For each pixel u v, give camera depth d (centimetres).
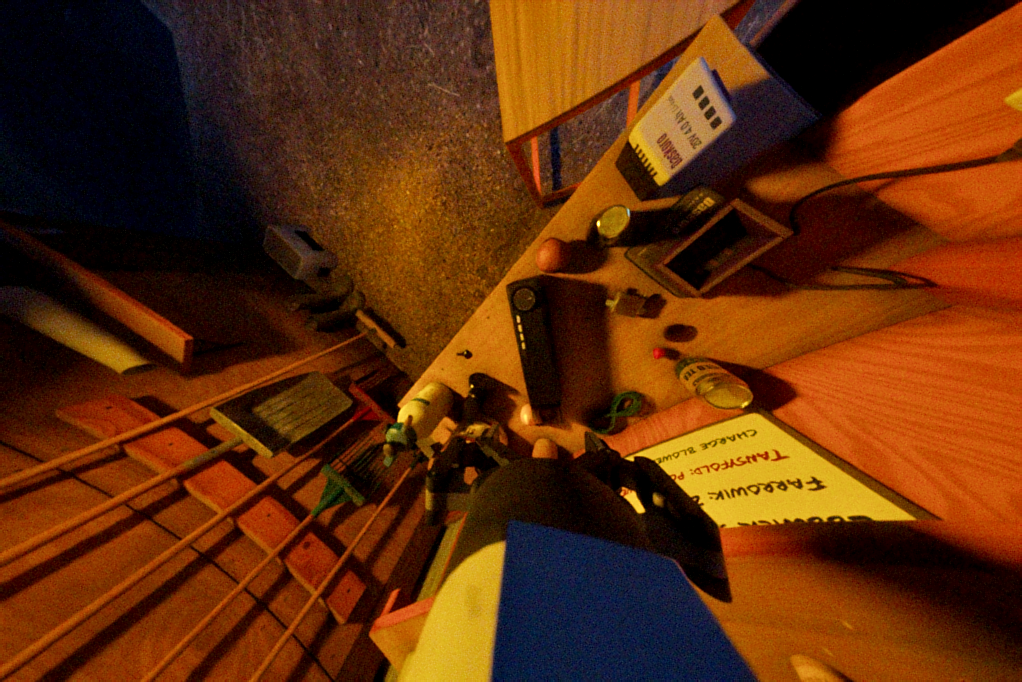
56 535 83.0
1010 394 33.5
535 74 50.2
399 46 122.7
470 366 72.9
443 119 125.7
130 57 173.1
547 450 68.4
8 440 94.3
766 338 47.9
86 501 92.4
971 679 16.5
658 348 52.4
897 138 34.1
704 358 50.4
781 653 19.7
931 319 42.0
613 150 44.8
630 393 59.1
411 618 42.1
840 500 32.6
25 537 86.4
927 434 33.7
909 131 33.3
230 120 167.0
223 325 143.3
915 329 42.0
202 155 184.4
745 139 40.5
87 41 178.4
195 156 186.4
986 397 34.0
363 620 106.4
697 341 51.2
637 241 46.2
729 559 18.5
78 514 90.7
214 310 146.1
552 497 7.2
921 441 33.5
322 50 135.0
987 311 39.9
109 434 98.0
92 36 176.0
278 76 147.1
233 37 148.3
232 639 90.3
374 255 168.9
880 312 43.6
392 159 141.1
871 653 17.6
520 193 125.3
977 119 30.7
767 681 21.0
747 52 38.5
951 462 31.7
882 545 15.8
